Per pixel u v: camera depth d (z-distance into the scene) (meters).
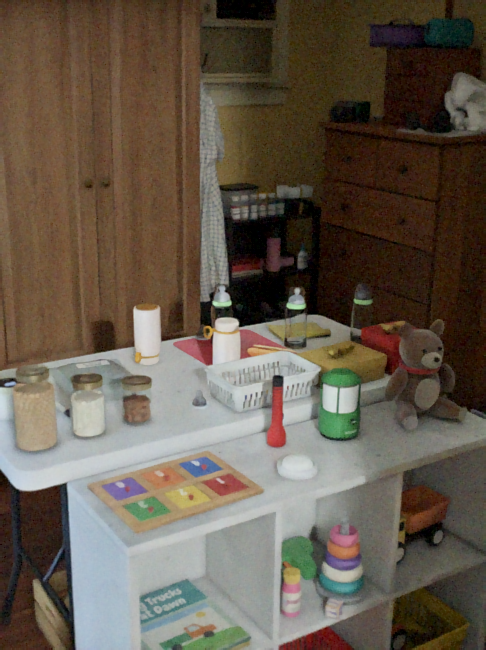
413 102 3.820
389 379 2.189
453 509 2.349
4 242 3.412
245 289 4.752
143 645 1.883
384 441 2.102
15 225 3.413
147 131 3.603
